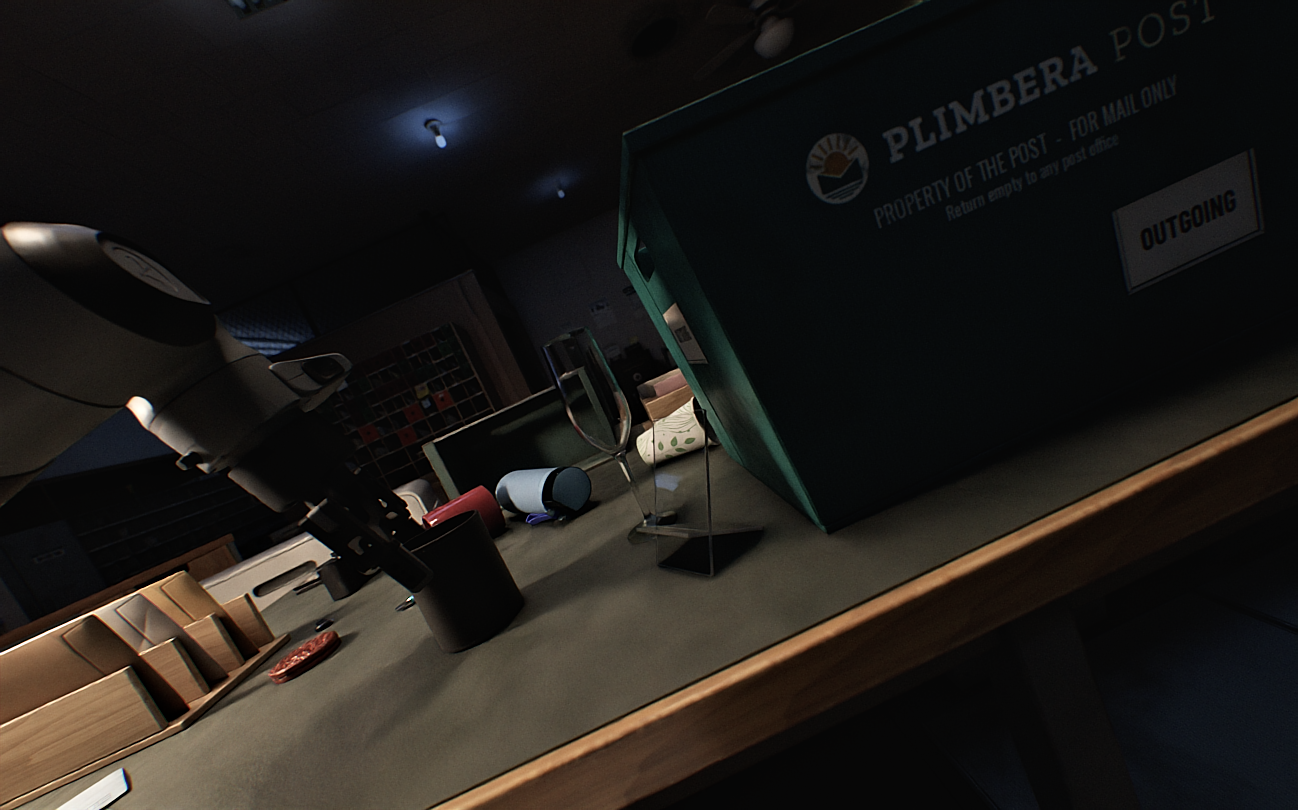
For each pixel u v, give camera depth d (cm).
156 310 26.8
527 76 329.0
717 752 24.5
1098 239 31.6
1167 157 31.1
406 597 63.6
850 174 29.0
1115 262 32.0
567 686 29.5
